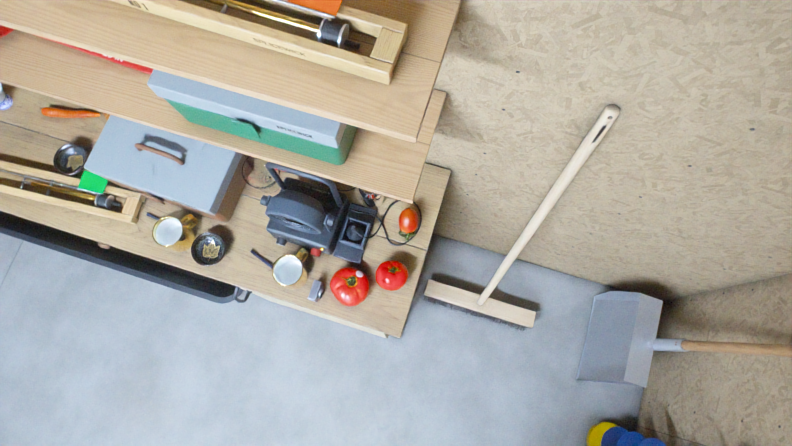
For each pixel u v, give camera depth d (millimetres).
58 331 2318
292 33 816
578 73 938
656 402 2077
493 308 2219
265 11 797
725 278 1746
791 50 739
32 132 1611
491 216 1886
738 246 1458
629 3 748
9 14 833
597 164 1250
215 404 2234
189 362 2277
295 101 789
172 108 1140
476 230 2122
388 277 1412
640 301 1908
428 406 2218
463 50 979
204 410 2229
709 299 1918
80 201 1556
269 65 804
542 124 1150
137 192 1525
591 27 818
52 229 2424
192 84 970
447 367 2254
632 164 1197
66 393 2255
